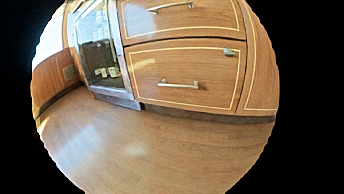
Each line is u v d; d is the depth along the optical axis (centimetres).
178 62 34.3
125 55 43.3
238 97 28.6
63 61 104.1
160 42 33.7
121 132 48.5
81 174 22.2
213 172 22.4
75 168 24.0
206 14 22.4
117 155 35.7
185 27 27.6
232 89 28.8
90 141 42.3
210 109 36.3
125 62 45.3
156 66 39.0
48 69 79.7
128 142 42.3
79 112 69.1
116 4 32.9
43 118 57.3
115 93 60.1
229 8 17.1
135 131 48.5
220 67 28.1
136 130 49.1
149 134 45.8
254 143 22.9
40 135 27.8
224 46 24.6
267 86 19.3
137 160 33.4
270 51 12.7
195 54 30.3
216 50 26.5
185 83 36.7
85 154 34.0
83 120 59.2
